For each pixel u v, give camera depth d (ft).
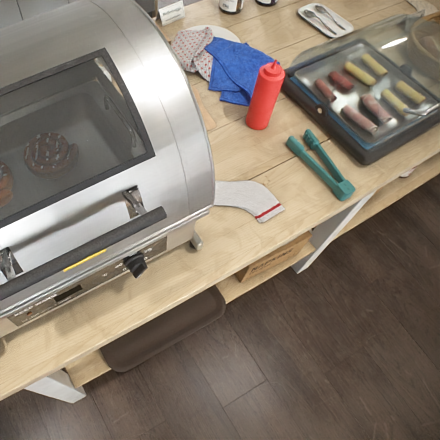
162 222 1.794
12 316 2.069
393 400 4.306
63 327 2.401
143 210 1.542
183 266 2.564
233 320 4.886
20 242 1.497
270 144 3.026
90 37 1.551
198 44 3.461
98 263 1.779
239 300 5.009
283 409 4.346
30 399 4.529
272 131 3.090
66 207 1.513
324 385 4.444
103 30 1.568
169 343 3.982
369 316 4.810
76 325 2.404
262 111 2.915
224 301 4.170
